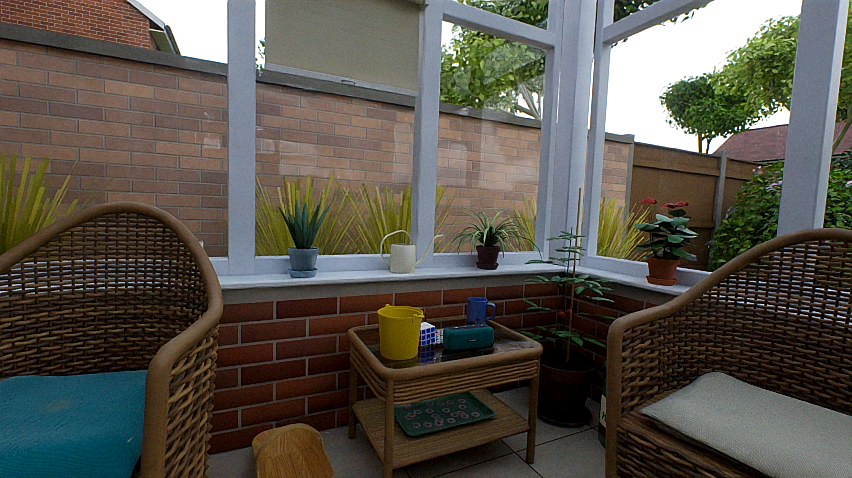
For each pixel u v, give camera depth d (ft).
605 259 6.121
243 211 4.538
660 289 4.857
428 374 3.553
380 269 5.370
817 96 3.871
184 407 2.375
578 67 6.587
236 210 4.504
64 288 3.253
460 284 5.551
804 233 3.353
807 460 2.225
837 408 3.145
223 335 4.223
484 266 5.729
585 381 5.008
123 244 3.441
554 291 6.360
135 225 3.484
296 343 4.577
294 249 4.474
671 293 4.733
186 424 2.431
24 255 3.050
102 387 2.811
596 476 4.164
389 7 5.063
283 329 4.497
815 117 3.885
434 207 5.655
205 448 2.917
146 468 2.029
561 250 4.912
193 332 2.389
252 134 4.511
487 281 5.759
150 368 2.021
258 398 4.440
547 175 6.577
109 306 3.767
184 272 3.465
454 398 4.854
